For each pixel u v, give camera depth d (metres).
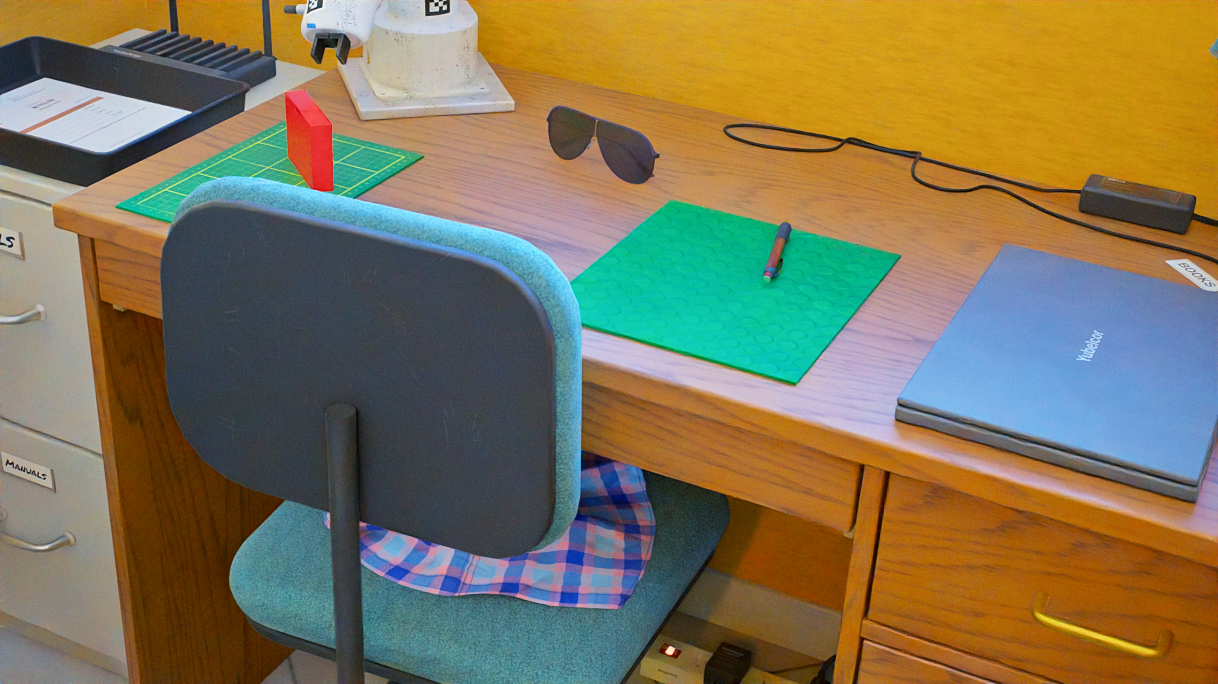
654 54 1.956
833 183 1.726
